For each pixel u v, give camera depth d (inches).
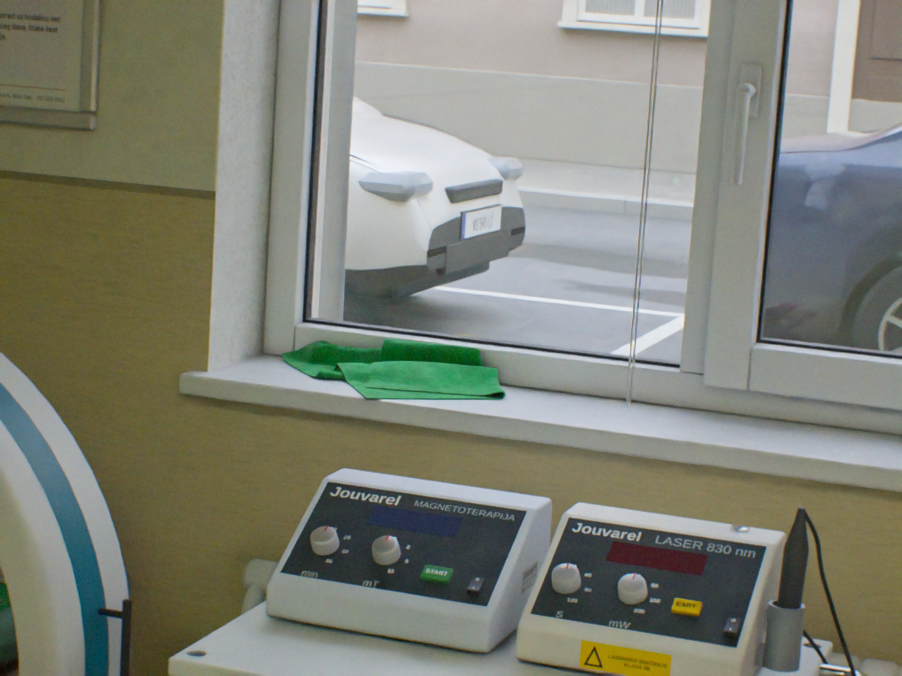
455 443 109.76
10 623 104.31
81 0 113.43
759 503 104.64
